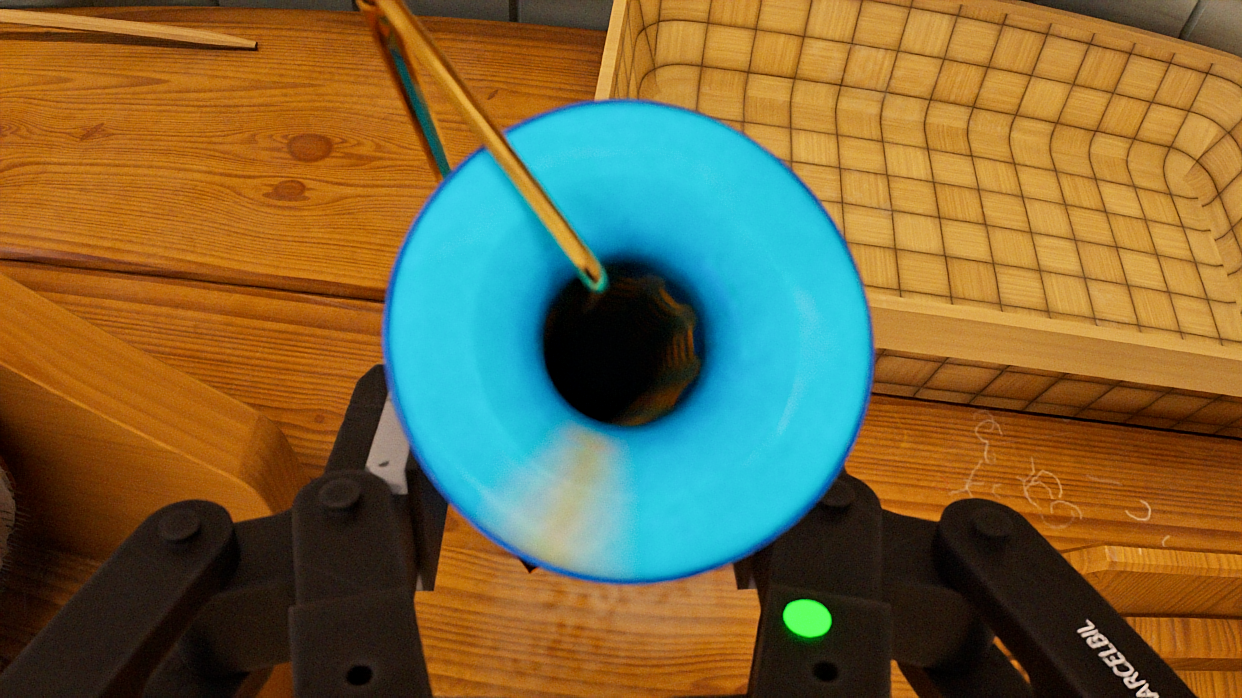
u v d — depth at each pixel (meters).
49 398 0.181
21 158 0.405
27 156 0.406
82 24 0.438
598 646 0.288
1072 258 0.391
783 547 0.096
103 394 0.186
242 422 0.211
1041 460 0.334
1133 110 0.412
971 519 0.098
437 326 0.059
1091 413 0.333
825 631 0.079
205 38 0.444
